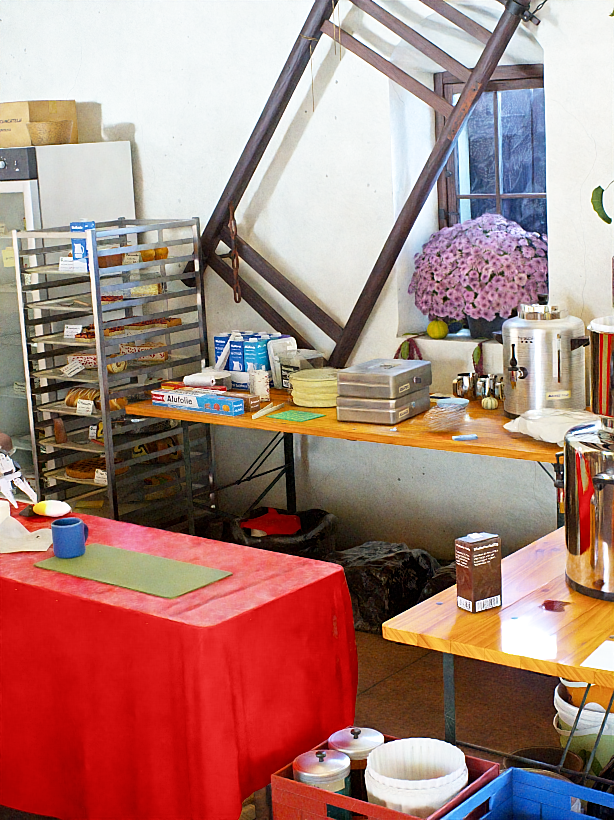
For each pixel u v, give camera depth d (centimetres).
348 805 290.3
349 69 554.8
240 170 572.5
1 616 349.5
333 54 558.3
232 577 338.0
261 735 319.4
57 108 624.3
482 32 502.0
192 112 609.2
